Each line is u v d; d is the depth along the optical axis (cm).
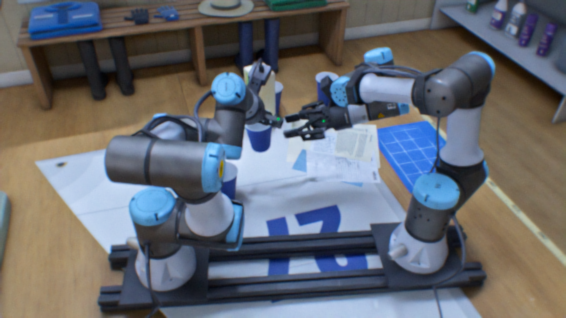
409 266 101.4
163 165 67.1
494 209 123.6
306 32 326.3
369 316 98.6
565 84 261.3
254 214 120.8
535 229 118.3
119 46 255.8
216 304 100.3
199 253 105.0
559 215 206.9
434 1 344.0
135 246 100.3
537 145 246.0
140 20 255.2
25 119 257.1
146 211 86.9
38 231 115.4
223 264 108.5
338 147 142.6
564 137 251.8
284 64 309.8
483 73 87.7
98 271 106.5
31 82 286.5
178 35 298.2
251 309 99.5
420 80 84.7
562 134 253.9
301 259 109.9
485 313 99.7
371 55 103.5
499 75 302.9
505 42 301.3
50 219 118.5
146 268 87.7
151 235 88.7
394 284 99.4
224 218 83.7
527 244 114.6
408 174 133.5
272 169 134.6
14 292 101.9
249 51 283.8
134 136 70.8
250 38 278.2
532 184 222.4
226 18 264.5
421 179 94.9
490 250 112.9
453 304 101.1
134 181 69.0
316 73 301.2
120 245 107.2
